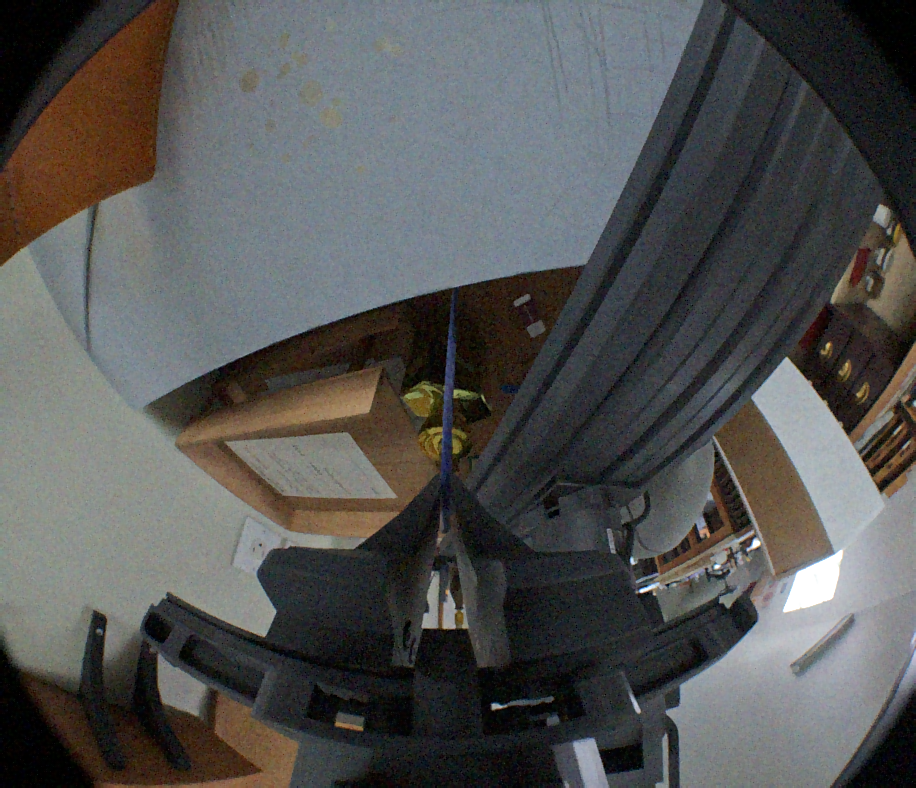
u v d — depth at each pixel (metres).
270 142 0.063
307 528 0.378
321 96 0.056
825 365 0.503
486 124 0.069
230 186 0.070
